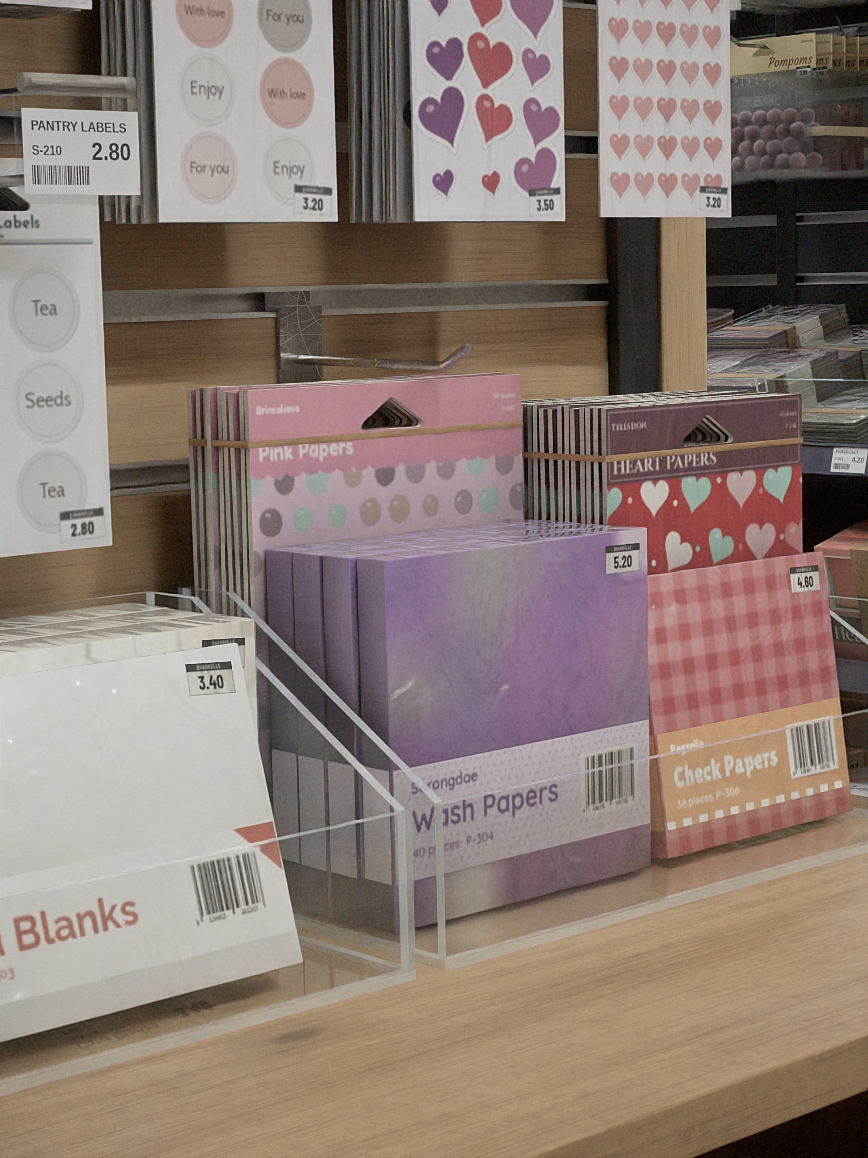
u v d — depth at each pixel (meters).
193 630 0.920
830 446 2.600
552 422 1.084
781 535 1.145
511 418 1.080
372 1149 0.729
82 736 0.849
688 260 1.269
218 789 0.882
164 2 0.960
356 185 1.072
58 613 0.969
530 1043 0.826
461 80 1.059
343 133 1.134
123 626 0.927
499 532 1.029
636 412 1.072
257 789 0.894
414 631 0.949
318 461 1.007
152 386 1.053
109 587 1.045
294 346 1.102
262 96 0.997
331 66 1.021
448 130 1.056
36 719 0.839
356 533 1.024
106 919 0.840
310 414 1.002
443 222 1.163
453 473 1.059
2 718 0.830
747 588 1.104
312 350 1.109
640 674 1.039
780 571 1.120
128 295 1.040
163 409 1.058
